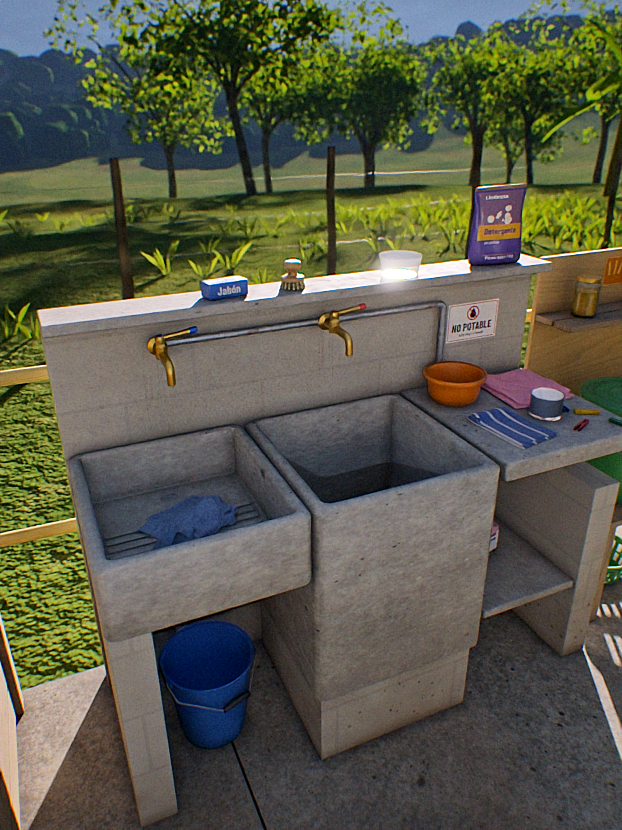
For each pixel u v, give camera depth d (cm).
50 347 166.5
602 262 238.4
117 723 204.1
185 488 191.0
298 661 187.9
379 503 158.2
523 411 200.8
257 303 175.0
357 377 208.4
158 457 186.8
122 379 177.4
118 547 164.8
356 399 211.6
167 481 191.0
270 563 151.7
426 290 206.2
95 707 209.6
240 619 228.0
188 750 195.3
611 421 193.2
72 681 219.2
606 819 175.1
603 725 201.5
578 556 209.4
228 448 195.0
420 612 180.2
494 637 235.1
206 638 205.0
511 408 202.9
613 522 222.2
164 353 167.8
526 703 209.2
